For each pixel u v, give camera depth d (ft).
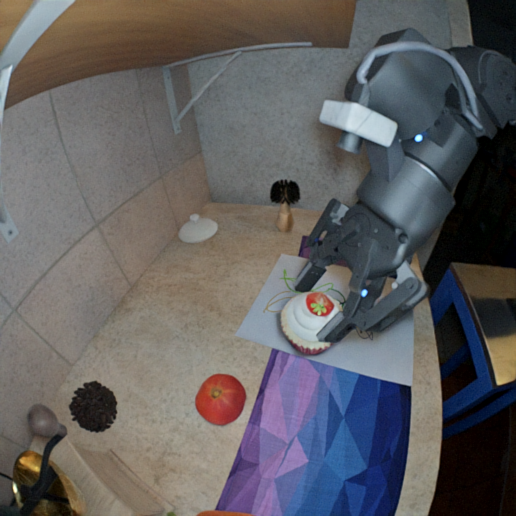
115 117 1.098
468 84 0.277
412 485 0.554
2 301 0.646
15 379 0.667
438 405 0.792
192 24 0.531
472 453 1.993
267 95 1.619
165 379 1.037
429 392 0.850
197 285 1.505
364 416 0.833
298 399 0.926
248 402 0.943
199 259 1.700
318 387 0.958
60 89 0.686
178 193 1.881
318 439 0.791
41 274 0.865
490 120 0.337
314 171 1.954
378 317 0.527
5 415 0.531
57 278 0.961
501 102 0.266
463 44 0.729
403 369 0.951
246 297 1.401
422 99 0.347
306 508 0.576
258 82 1.560
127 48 0.596
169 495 0.625
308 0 0.376
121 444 0.777
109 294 1.334
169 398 0.964
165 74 1.333
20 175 0.659
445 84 0.321
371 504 0.538
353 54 1.210
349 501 0.572
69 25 0.197
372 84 0.357
